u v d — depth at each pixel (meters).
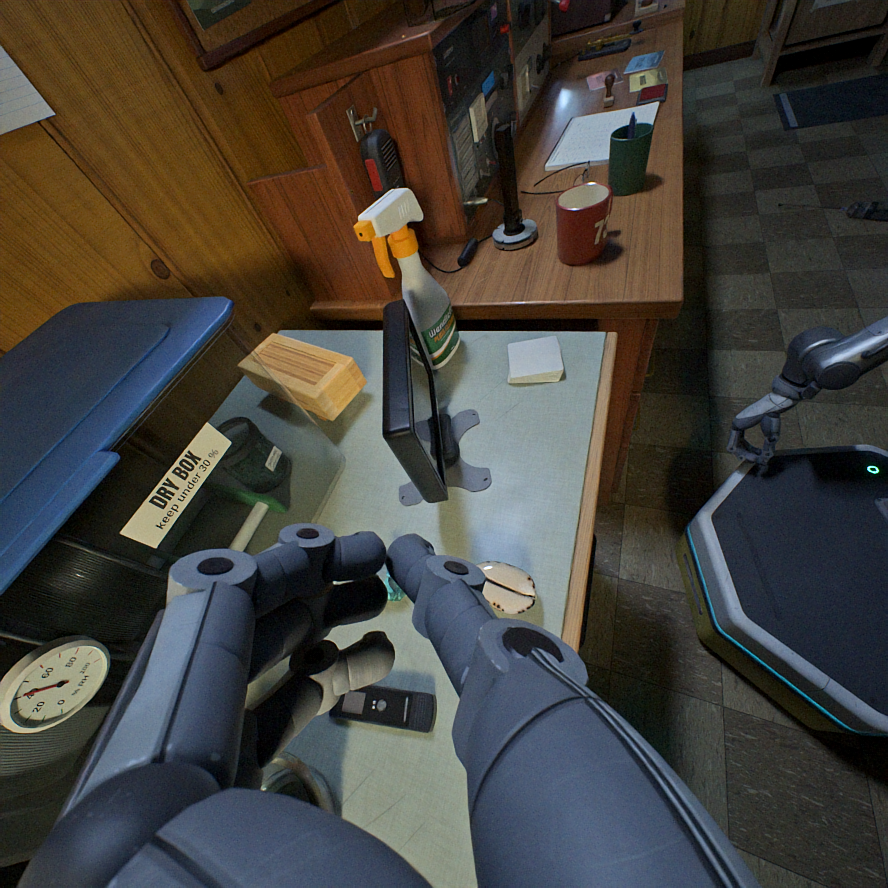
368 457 0.499
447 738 0.306
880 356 0.584
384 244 0.414
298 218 0.641
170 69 0.531
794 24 2.243
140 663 0.066
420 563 0.114
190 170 0.567
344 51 0.628
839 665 0.636
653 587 0.997
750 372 1.290
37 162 0.421
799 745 0.771
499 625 0.082
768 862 0.697
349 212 0.602
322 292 0.766
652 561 1.033
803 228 1.625
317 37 0.752
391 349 0.347
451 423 0.493
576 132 0.931
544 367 0.489
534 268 0.665
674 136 0.813
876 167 1.731
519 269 0.675
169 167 0.541
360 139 0.588
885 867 0.662
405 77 0.583
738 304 1.475
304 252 0.697
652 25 1.305
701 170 2.088
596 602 1.011
